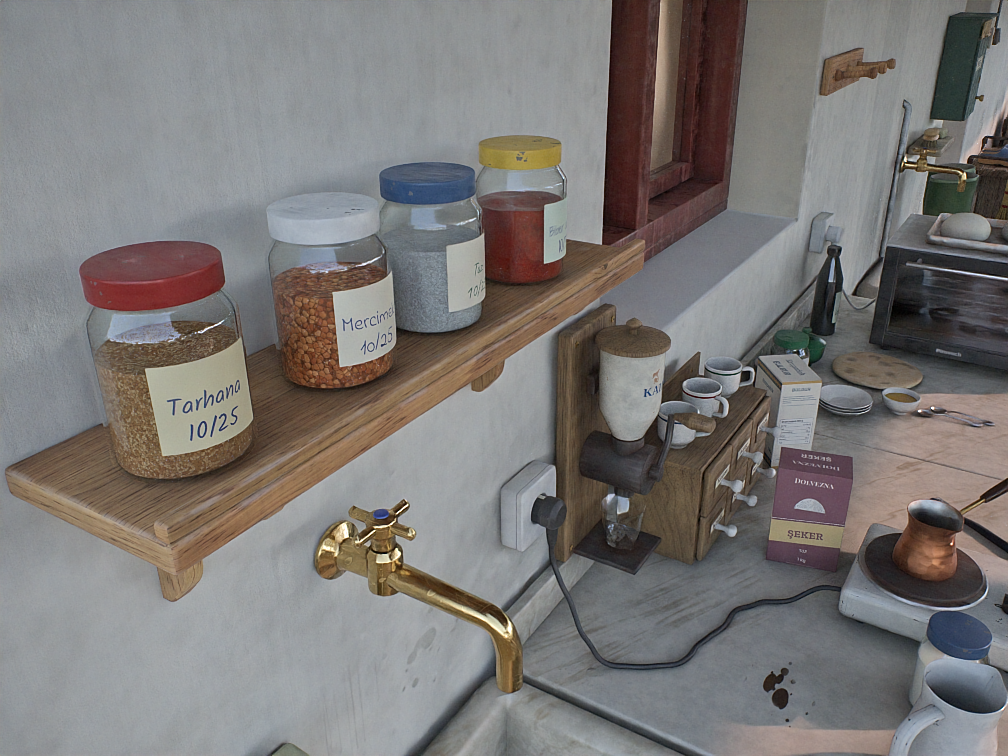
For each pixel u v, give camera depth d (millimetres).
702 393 1396
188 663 689
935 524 1203
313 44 657
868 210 2754
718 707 1066
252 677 758
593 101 1053
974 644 992
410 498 907
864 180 2585
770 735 1028
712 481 1263
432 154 809
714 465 1264
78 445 541
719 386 1364
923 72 3058
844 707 1065
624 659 1140
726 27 1903
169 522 446
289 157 661
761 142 2006
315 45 659
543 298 733
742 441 1361
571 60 986
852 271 2753
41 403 535
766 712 1059
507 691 740
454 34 797
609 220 1691
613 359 1082
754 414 1403
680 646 1161
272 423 565
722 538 1375
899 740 870
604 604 1237
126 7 525
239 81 607
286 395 601
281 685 794
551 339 1100
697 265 1738
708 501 1269
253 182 637
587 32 1003
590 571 1303
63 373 543
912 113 3054
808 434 1535
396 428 591
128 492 493
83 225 533
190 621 681
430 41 771
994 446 1625
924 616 1130
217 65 589
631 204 1654
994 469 1553
